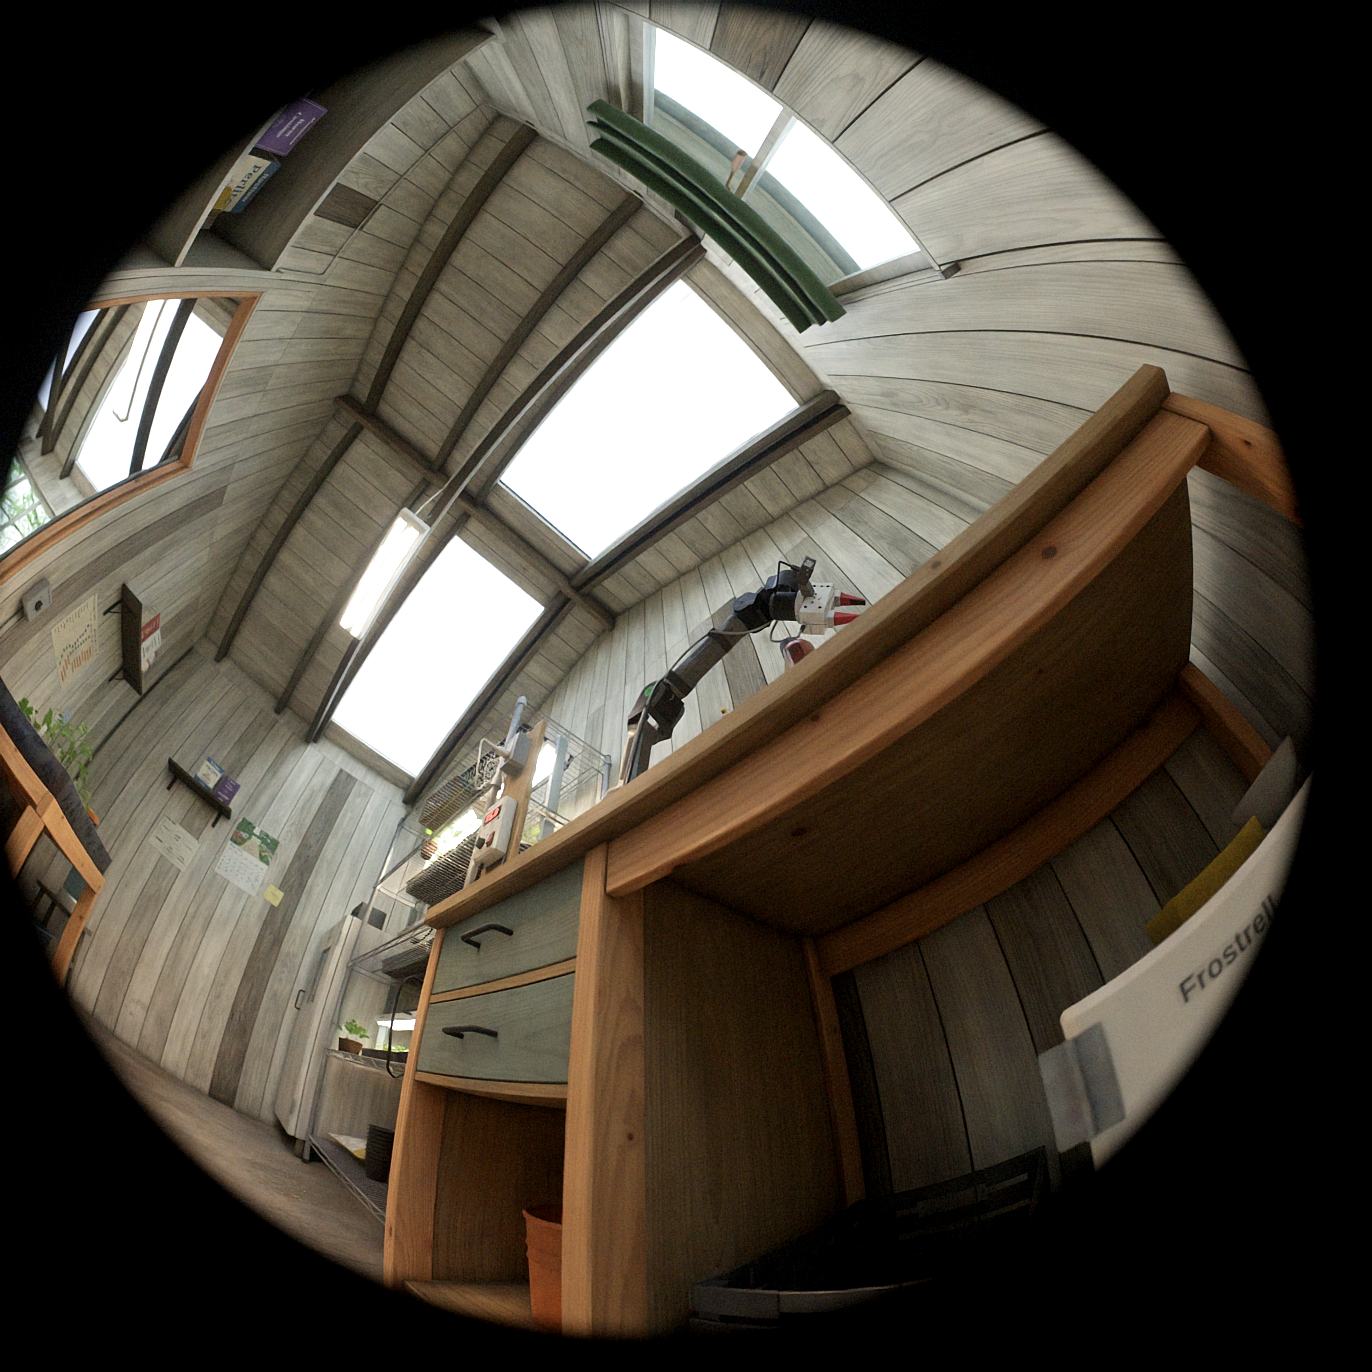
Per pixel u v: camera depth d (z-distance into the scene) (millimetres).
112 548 900
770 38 168
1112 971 342
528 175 1097
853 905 696
